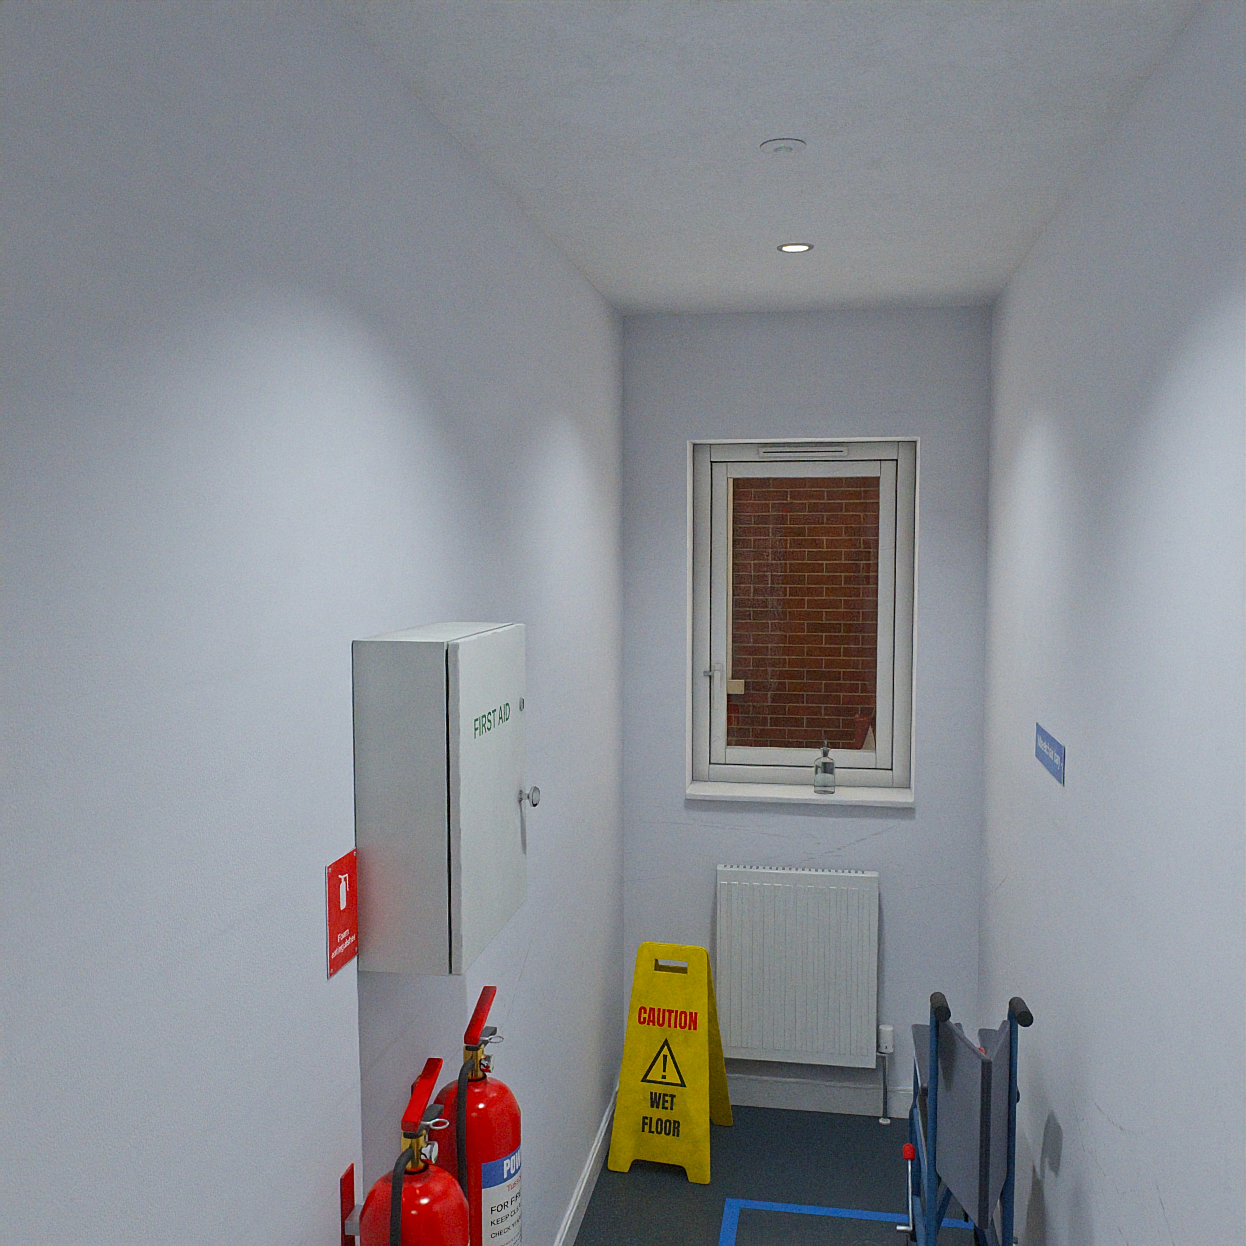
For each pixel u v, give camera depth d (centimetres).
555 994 291.1
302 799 149.6
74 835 104.4
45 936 100.6
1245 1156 133.6
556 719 288.7
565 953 301.8
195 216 122.9
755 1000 373.5
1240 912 136.2
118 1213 111.5
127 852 112.3
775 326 366.3
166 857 118.9
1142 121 183.9
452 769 163.1
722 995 375.2
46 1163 101.1
